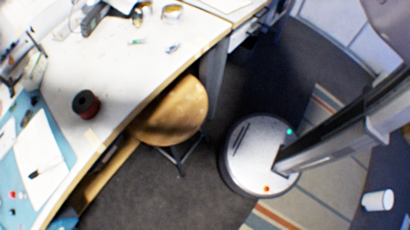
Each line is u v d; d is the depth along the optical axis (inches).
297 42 69.71
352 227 38.33
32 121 11.91
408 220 35.88
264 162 36.75
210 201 42.02
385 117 10.74
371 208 36.89
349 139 15.52
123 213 38.72
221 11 19.28
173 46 15.82
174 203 41.19
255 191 34.10
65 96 13.40
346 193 43.27
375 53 60.14
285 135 39.64
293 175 35.78
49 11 15.79
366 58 66.42
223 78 57.57
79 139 11.91
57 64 15.02
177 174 44.34
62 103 13.08
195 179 44.13
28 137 11.22
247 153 37.39
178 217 39.77
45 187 9.77
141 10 16.91
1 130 10.57
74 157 11.20
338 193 43.34
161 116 24.28
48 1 14.48
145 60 15.41
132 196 40.90
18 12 11.06
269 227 39.44
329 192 43.53
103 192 40.34
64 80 14.14
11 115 11.87
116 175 42.71
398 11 3.77
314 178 45.34
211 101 40.81
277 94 56.55
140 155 45.61
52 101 13.09
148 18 18.26
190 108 25.02
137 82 14.36
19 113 12.10
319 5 64.90
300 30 74.46
